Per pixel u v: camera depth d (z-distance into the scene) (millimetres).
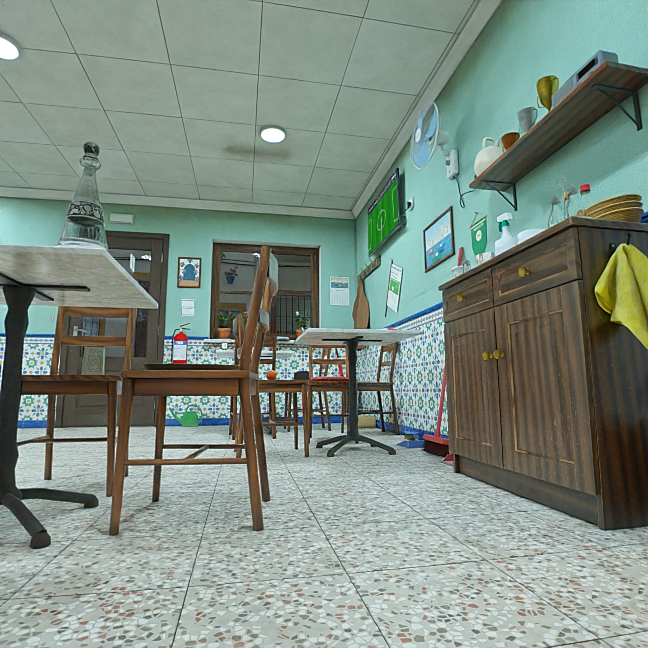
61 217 4737
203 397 4763
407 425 3578
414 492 1631
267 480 1523
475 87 2597
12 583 856
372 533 1170
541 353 1401
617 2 1577
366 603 783
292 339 5163
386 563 966
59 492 1349
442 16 2529
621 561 951
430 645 650
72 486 1741
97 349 1667
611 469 1186
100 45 2720
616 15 1582
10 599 789
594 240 1282
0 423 1233
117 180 4517
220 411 4776
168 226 4950
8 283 1255
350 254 5328
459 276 1922
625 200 1372
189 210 5022
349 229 5372
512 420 1545
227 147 3924
